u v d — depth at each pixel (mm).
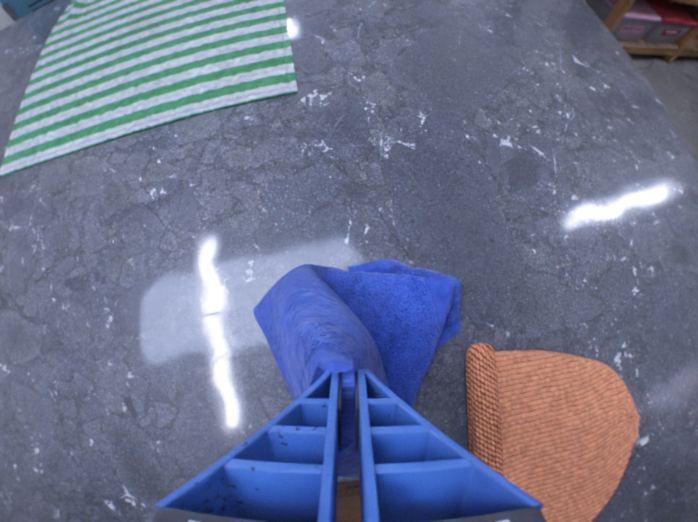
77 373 281
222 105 362
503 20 410
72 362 284
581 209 320
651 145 346
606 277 298
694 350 269
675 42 1445
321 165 339
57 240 324
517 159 338
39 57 427
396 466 63
